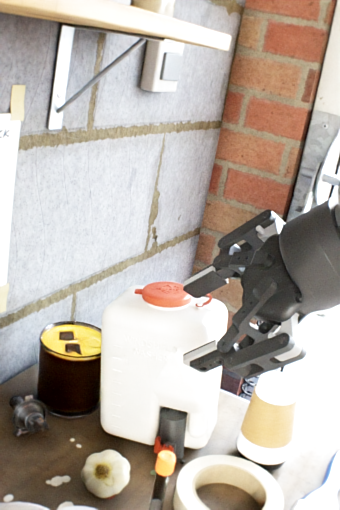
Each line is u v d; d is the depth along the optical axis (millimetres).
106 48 682
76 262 779
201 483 579
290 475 621
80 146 701
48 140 640
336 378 2645
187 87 918
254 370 420
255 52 1037
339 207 377
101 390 615
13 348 702
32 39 560
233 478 589
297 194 1094
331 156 1005
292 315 404
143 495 554
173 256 1090
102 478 530
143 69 770
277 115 1048
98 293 864
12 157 589
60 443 604
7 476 539
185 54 874
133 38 728
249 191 1109
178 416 593
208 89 995
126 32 557
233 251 494
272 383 607
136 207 890
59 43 595
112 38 686
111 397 606
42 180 654
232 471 586
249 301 426
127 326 573
